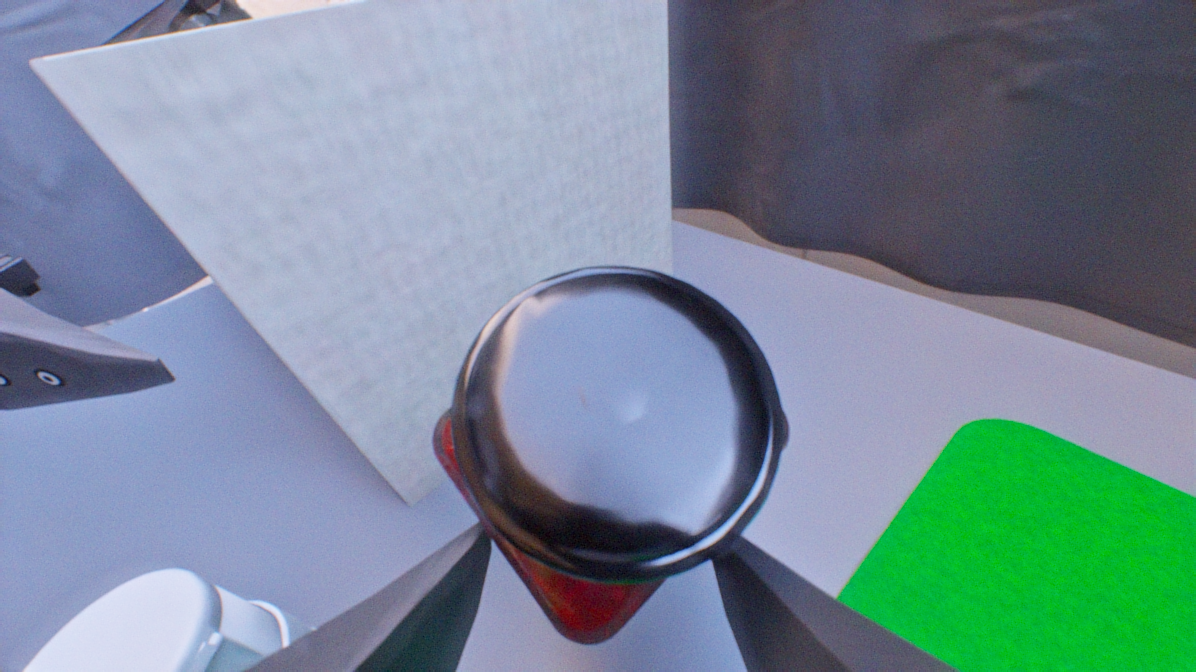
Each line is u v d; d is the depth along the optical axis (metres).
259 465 0.277
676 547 0.070
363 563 0.218
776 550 0.194
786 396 0.256
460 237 0.194
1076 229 0.253
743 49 0.339
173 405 0.337
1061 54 0.212
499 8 0.167
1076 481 0.194
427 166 0.171
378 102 0.151
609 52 0.211
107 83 0.108
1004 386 0.240
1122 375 0.234
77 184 0.406
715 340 0.088
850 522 0.198
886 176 0.305
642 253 0.296
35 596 0.231
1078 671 0.148
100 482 0.287
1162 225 0.229
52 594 0.231
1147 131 0.216
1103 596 0.162
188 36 0.114
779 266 0.356
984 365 0.252
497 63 0.175
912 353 0.267
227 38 0.119
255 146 0.132
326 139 0.144
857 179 0.318
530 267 0.230
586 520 0.072
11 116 0.367
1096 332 0.329
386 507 0.240
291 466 0.273
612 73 0.217
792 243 0.371
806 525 0.200
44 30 0.372
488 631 0.187
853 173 0.317
